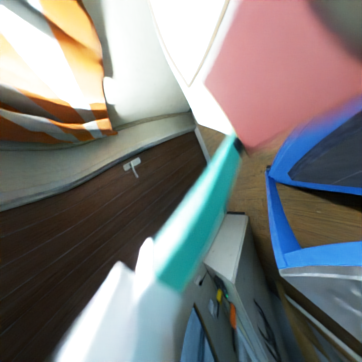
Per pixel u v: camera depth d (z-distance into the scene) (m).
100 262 0.440
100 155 0.495
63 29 0.183
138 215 0.632
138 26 0.247
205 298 0.781
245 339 0.705
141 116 0.648
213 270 0.710
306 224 0.631
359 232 0.551
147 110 0.629
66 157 0.395
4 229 0.342
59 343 0.369
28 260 0.349
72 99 0.245
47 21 0.178
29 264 0.349
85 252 0.413
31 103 0.258
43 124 0.259
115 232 0.523
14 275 0.340
